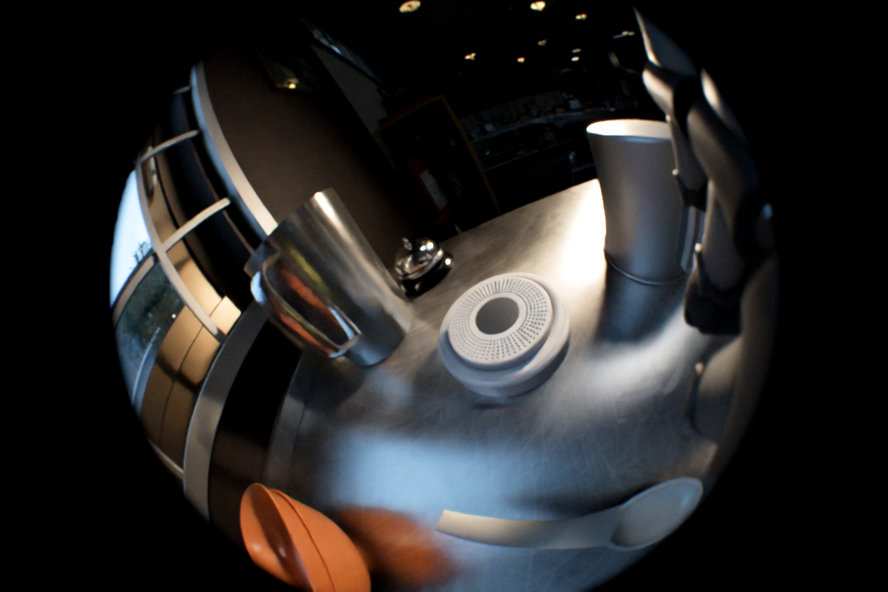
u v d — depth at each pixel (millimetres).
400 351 200
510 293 151
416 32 1951
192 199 132
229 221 177
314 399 203
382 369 192
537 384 115
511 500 70
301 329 111
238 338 144
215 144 114
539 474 75
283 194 291
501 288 159
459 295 219
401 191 954
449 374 156
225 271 213
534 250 213
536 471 78
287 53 247
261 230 214
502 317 138
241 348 143
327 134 477
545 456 82
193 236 150
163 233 86
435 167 1117
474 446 105
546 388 112
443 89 5872
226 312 200
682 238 76
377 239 587
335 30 841
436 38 2434
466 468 96
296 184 329
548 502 60
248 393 146
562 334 113
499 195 2780
